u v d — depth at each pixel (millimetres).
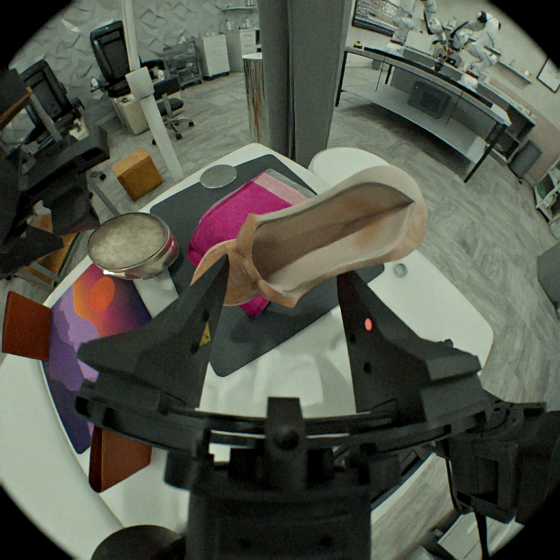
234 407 215
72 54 894
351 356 99
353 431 56
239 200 304
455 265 1004
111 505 130
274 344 244
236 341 245
